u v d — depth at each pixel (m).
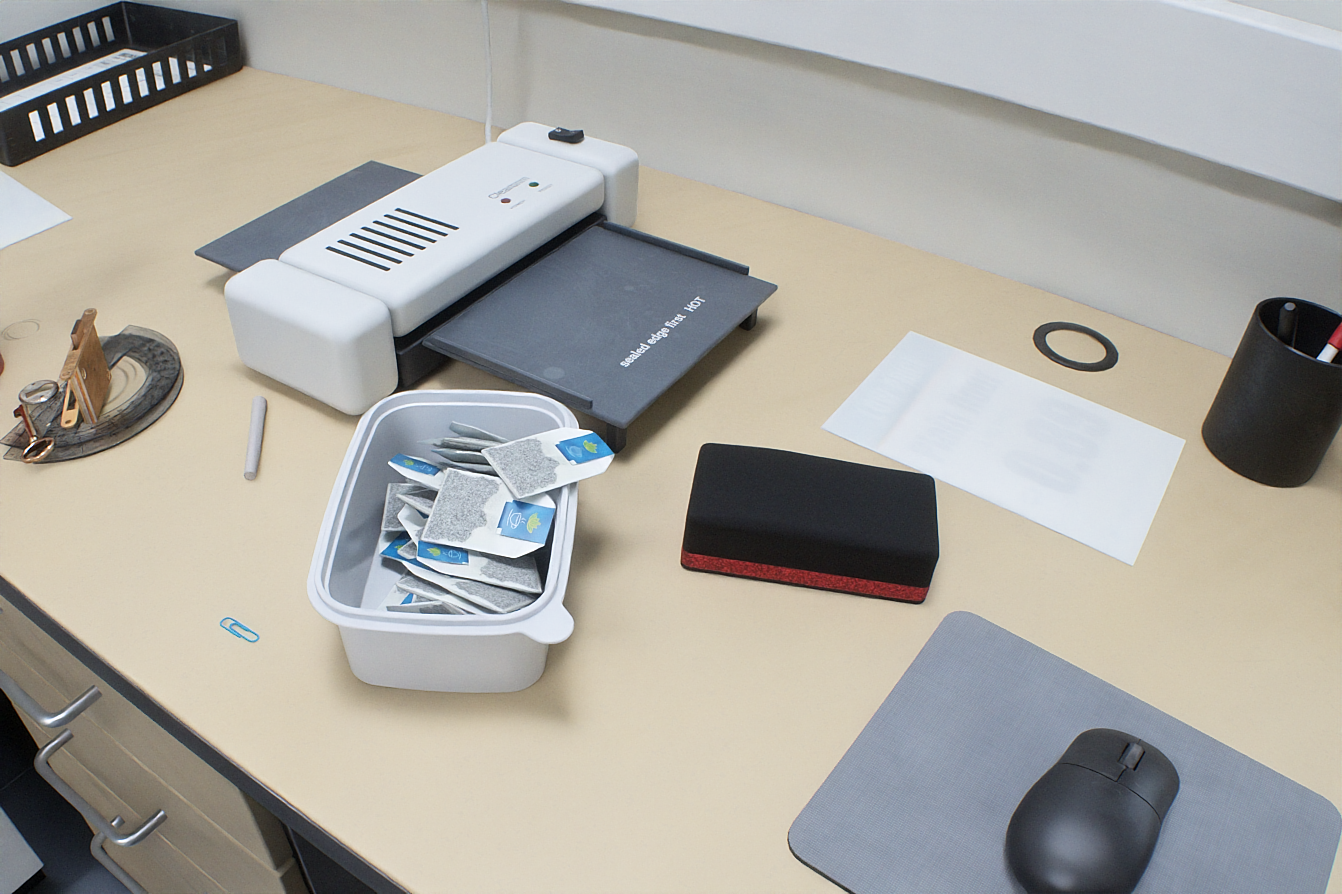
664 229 0.892
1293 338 0.580
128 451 0.678
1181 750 0.480
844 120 0.843
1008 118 0.756
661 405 0.702
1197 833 0.445
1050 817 0.422
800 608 0.564
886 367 0.730
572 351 0.688
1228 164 0.634
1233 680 0.515
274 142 1.061
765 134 0.897
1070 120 0.727
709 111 0.917
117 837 0.758
